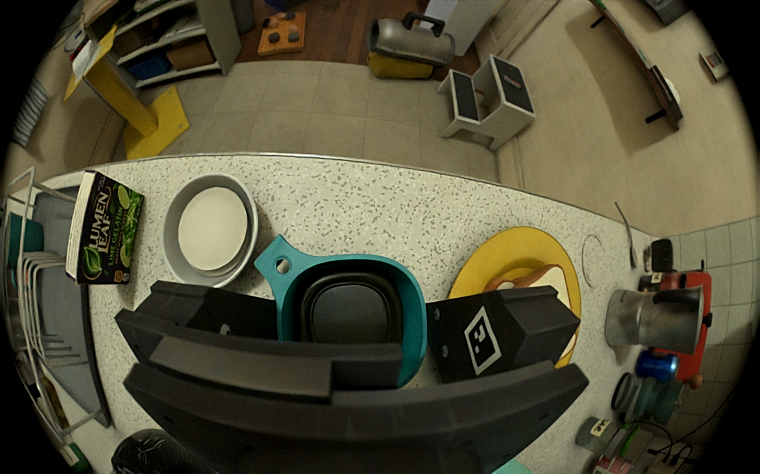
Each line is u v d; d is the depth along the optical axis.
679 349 0.106
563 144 0.825
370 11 1.338
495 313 0.069
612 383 0.245
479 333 0.077
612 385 0.245
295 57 1.159
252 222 0.159
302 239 0.178
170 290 0.053
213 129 1.013
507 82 0.922
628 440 0.202
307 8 1.236
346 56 1.227
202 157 0.167
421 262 0.195
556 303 0.065
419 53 1.048
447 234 0.203
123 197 0.119
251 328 0.087
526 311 0.061
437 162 1.241
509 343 0.060
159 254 0.149
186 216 0.141
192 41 0.752
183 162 0.162
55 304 0.083
